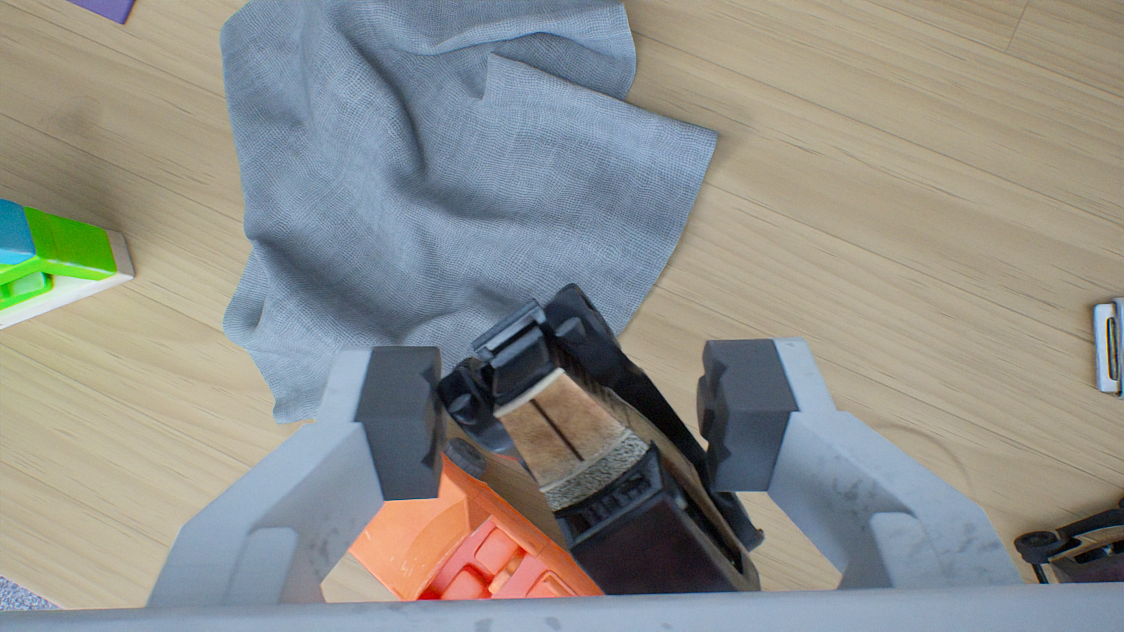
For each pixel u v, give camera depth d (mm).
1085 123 267
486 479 282
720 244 278
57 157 304
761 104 278
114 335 299
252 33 297
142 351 298
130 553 294
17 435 301
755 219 277
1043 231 267
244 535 80
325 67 270
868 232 273
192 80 300
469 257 283
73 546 297
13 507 300
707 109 280
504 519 251
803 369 101
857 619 64
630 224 273
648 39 283
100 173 302
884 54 275
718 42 281
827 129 276
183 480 294
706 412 111
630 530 94
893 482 85
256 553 78
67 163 304
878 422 270
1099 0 269
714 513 105
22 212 248
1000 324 267
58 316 302
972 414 267
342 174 288
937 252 270
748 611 65
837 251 274
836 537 96
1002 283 268
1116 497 261
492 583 241
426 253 278
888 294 271
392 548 251
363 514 102
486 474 282
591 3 271
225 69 292
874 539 79
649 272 277
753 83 279
